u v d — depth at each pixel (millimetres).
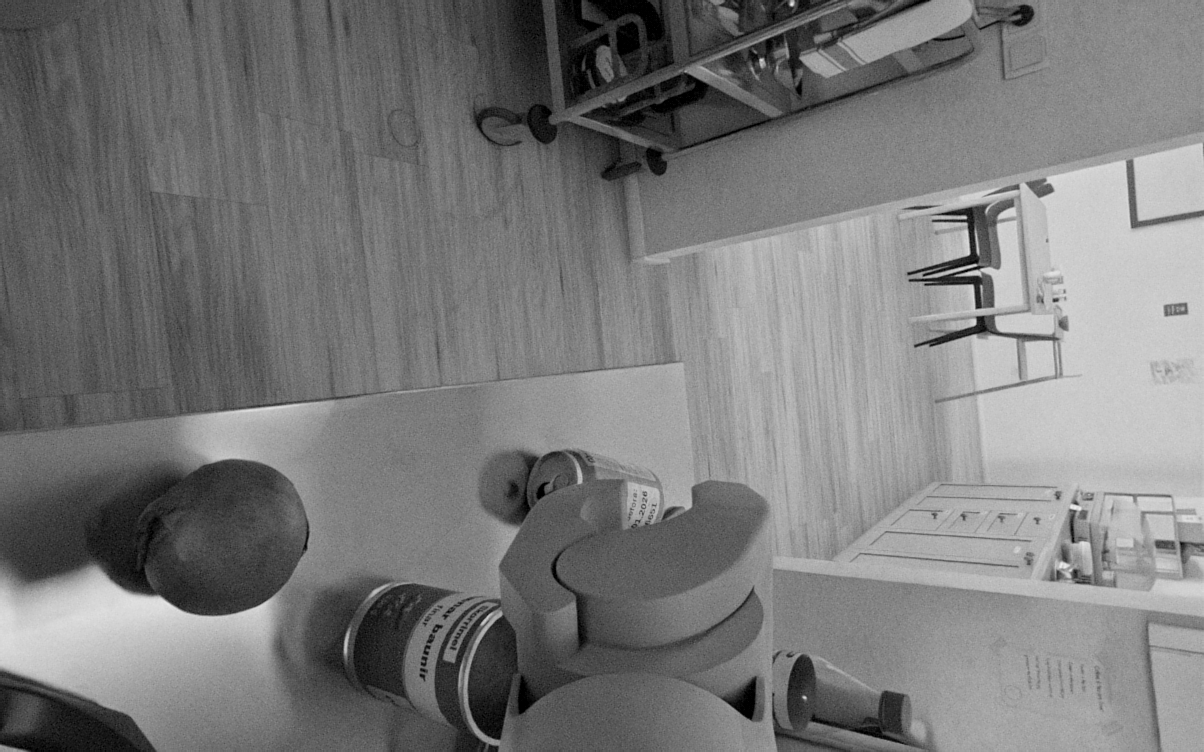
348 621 425
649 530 198
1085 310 5798
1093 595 1544
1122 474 5739
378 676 404
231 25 1240
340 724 416
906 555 3059
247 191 1243
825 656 1893
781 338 3029
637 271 2196
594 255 2028
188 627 355
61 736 282
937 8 1215
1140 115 1388
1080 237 5778
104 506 330
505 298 1734
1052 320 5946
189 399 1145
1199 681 1291
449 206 1610
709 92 1967
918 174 1646
